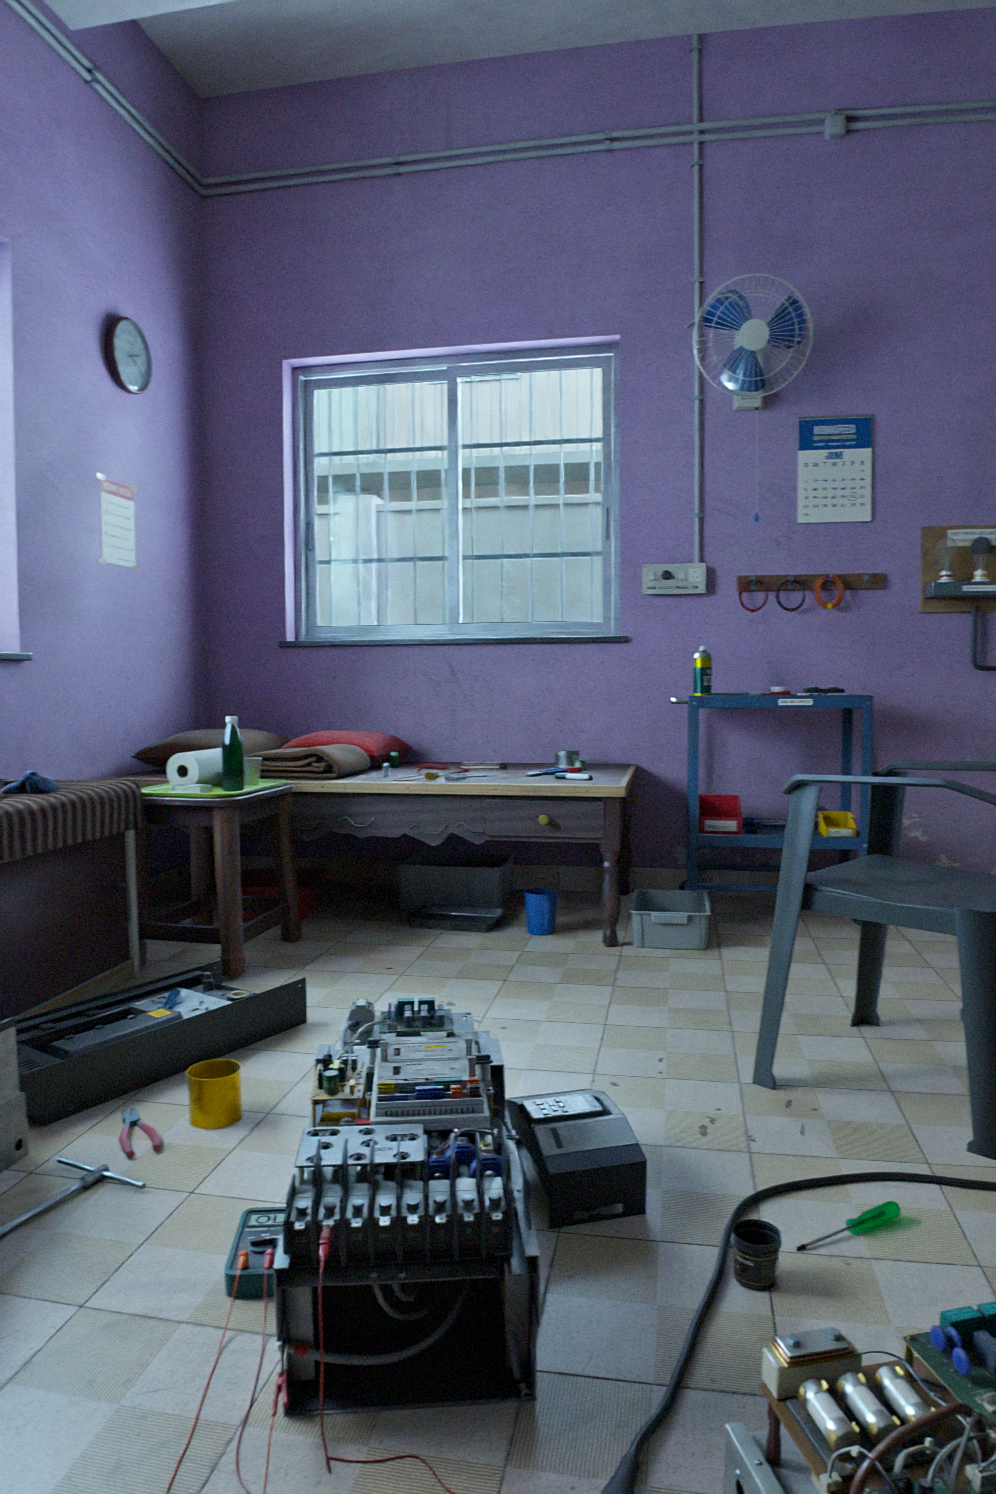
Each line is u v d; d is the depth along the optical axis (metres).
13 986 2.204
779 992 1.929
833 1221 1.449
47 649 3.040
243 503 4.017
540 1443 1.017
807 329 3.554
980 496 3.483
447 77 3.733
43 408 2.995
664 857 3.793
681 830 3.774
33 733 2.976
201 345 3.999
